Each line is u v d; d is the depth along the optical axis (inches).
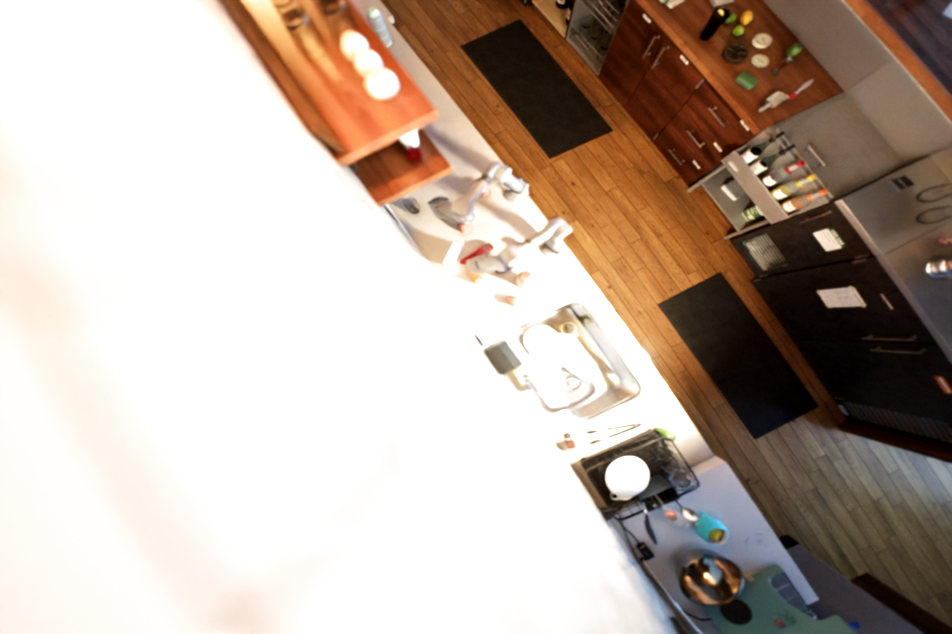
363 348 8.78
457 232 62.43
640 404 59.20
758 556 54.14
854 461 87.20
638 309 92.83
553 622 7.89
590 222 94.47
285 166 13.00
